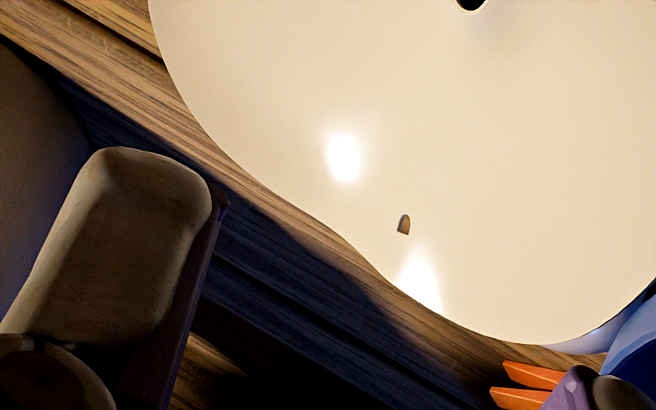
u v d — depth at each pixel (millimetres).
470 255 289
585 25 248
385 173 310
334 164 321
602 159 252
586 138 255
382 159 311
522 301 277
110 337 91
